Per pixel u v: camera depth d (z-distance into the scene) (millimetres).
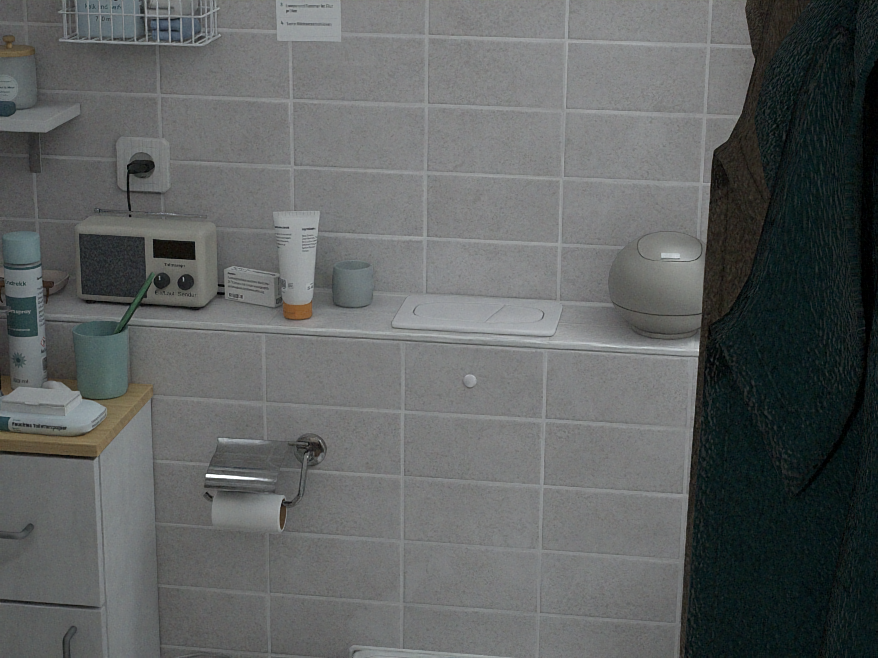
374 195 2709
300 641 2725
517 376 2553
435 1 2612
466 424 2585
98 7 2576
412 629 2691
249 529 2588
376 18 2632
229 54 2680
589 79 2611
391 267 2738
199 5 2665
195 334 2607
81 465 2415
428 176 2689
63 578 2468
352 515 2652
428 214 2705
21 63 2693
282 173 2720
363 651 2701
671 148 2623
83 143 2753
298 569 2691
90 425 2432
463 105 2651
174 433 2657
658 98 2605
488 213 2691
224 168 2732
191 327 2604
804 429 631
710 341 639
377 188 2705
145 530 2651
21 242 2528
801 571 654
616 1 2574
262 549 2690
